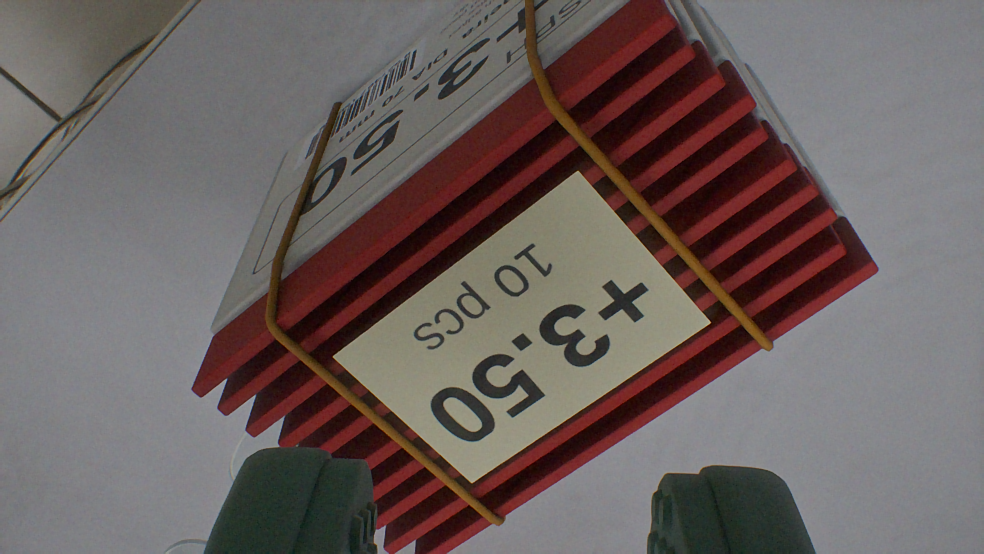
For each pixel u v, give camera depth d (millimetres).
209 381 155
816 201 148
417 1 214
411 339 152
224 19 215
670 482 90
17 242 239
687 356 155
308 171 192
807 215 147
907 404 263
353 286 155
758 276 154
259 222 196
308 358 152
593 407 160
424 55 200
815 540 285
